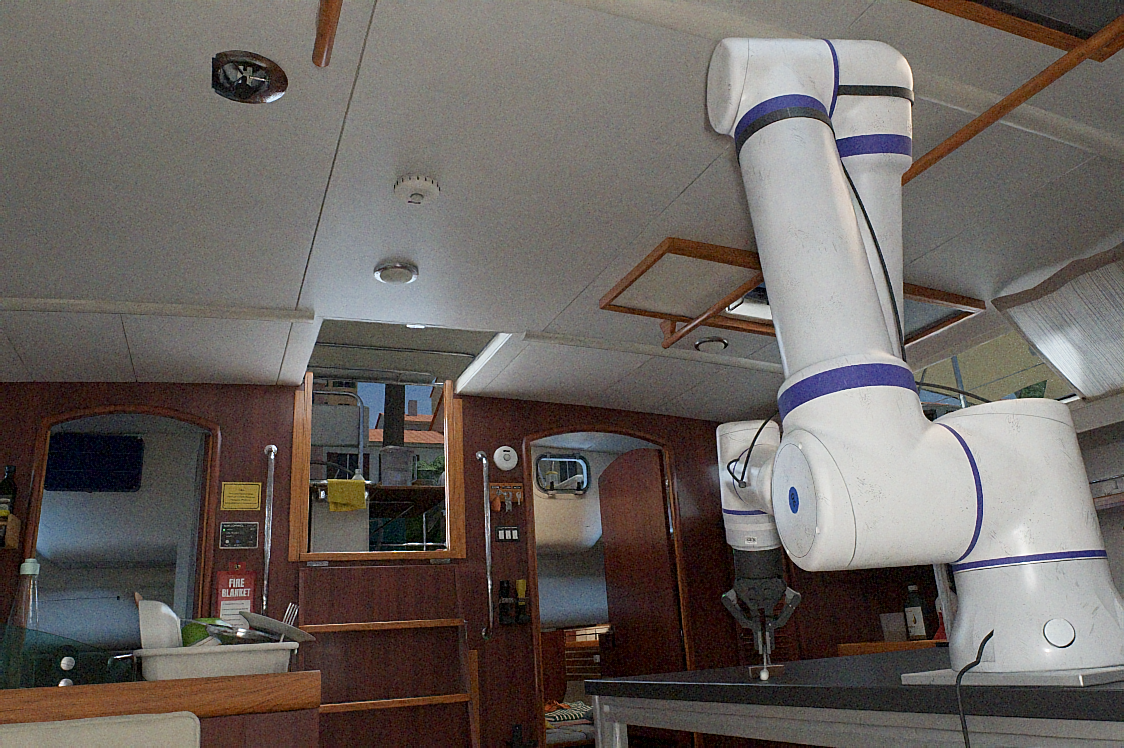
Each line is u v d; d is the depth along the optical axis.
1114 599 0.846
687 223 2.241
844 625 3.445
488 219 2.166
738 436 1.291
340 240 2.215
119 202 1.928
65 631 3.806
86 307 2.410
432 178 1.950
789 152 1.066
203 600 2.978
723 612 3.777
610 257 2.417
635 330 2.973
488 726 3.228
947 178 2.054
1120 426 2.724
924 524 0.858
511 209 2.124
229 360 3.015
